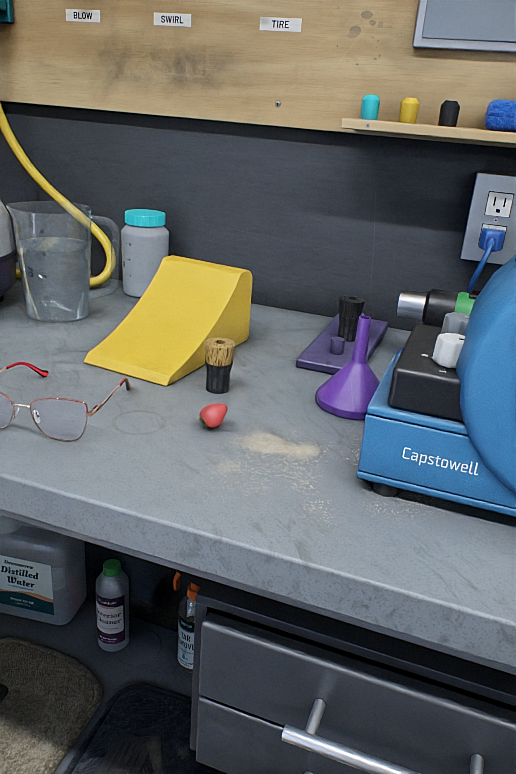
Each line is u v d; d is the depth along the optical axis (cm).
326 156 94.5
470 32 80.0
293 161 96.4
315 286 102.2
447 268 94.4
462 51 82.4
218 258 106.1
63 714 111.6
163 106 98.3
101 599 120.9
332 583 46.7
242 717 58.2
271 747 58.4
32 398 68.0
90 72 100.2
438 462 52.5
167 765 104.5
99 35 97.6
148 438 61.9
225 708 58.7
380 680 51.6
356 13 85.0
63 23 99.0
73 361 77.8
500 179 84.2
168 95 97.3
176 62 95.2
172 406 68.6
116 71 98.7
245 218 102.1
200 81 95.0
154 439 61.9
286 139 95.6
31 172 106.5
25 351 79.6
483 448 50.3
